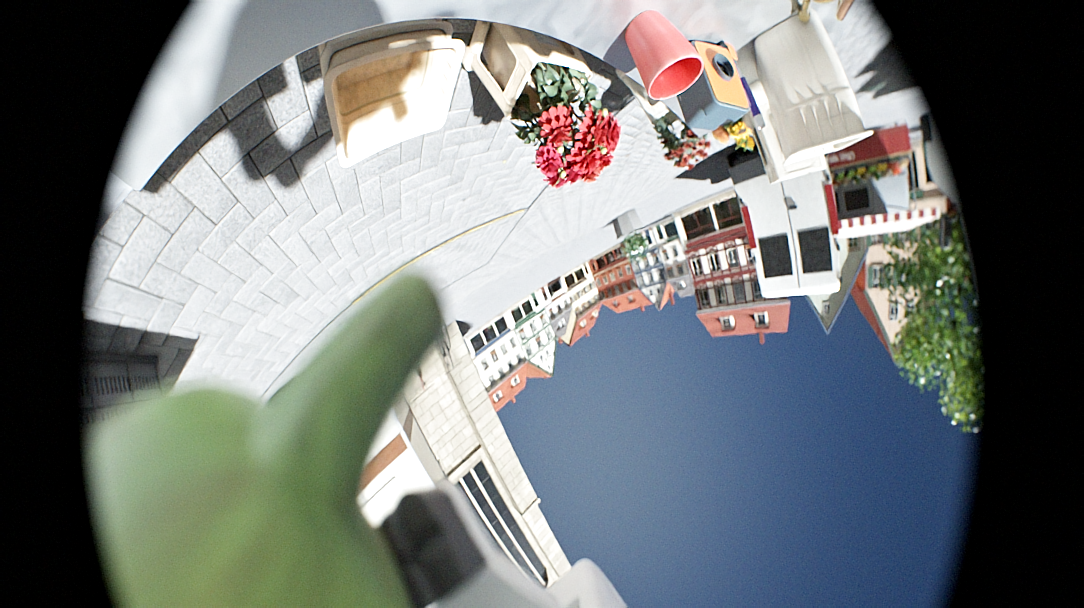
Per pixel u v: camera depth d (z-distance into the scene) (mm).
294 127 198
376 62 198
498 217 2065
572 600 61
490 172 1249
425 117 324
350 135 241
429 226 1411
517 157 1234
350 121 231
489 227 2193
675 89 179
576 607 60
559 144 437
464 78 488
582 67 364
